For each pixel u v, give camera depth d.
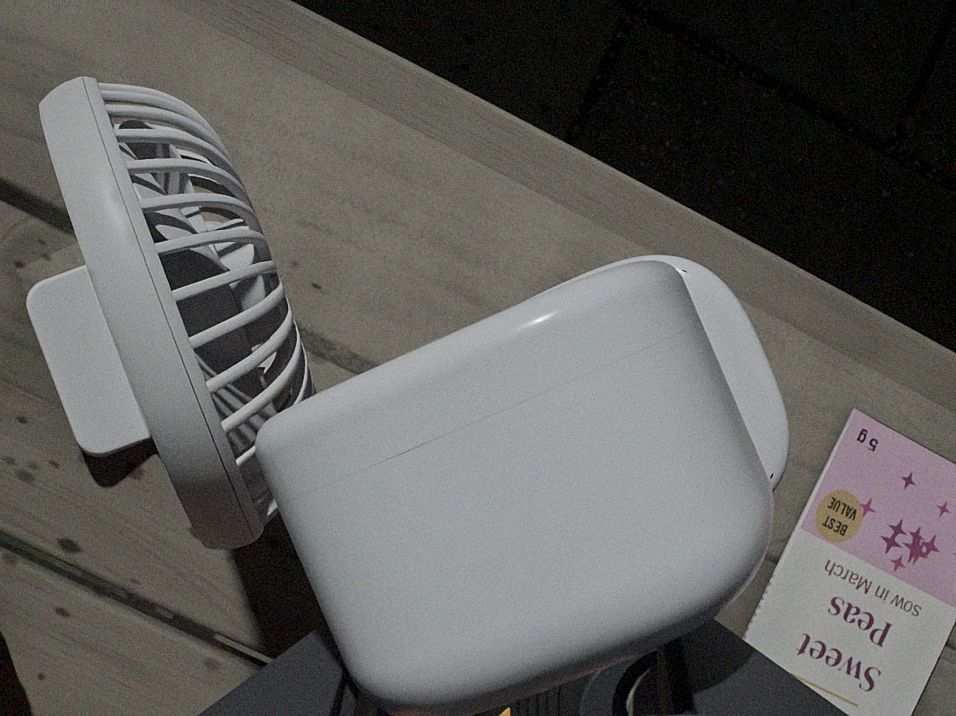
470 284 0.497
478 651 0.160
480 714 0.466
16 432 0.469
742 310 0.260
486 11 1.392
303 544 0.170
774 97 1.447
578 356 0.158
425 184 0.494
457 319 0.496
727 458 0.166
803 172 1.453
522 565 0.158
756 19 1.443
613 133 1.417
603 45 1.413
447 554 0.160
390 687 0.166
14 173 0.469
